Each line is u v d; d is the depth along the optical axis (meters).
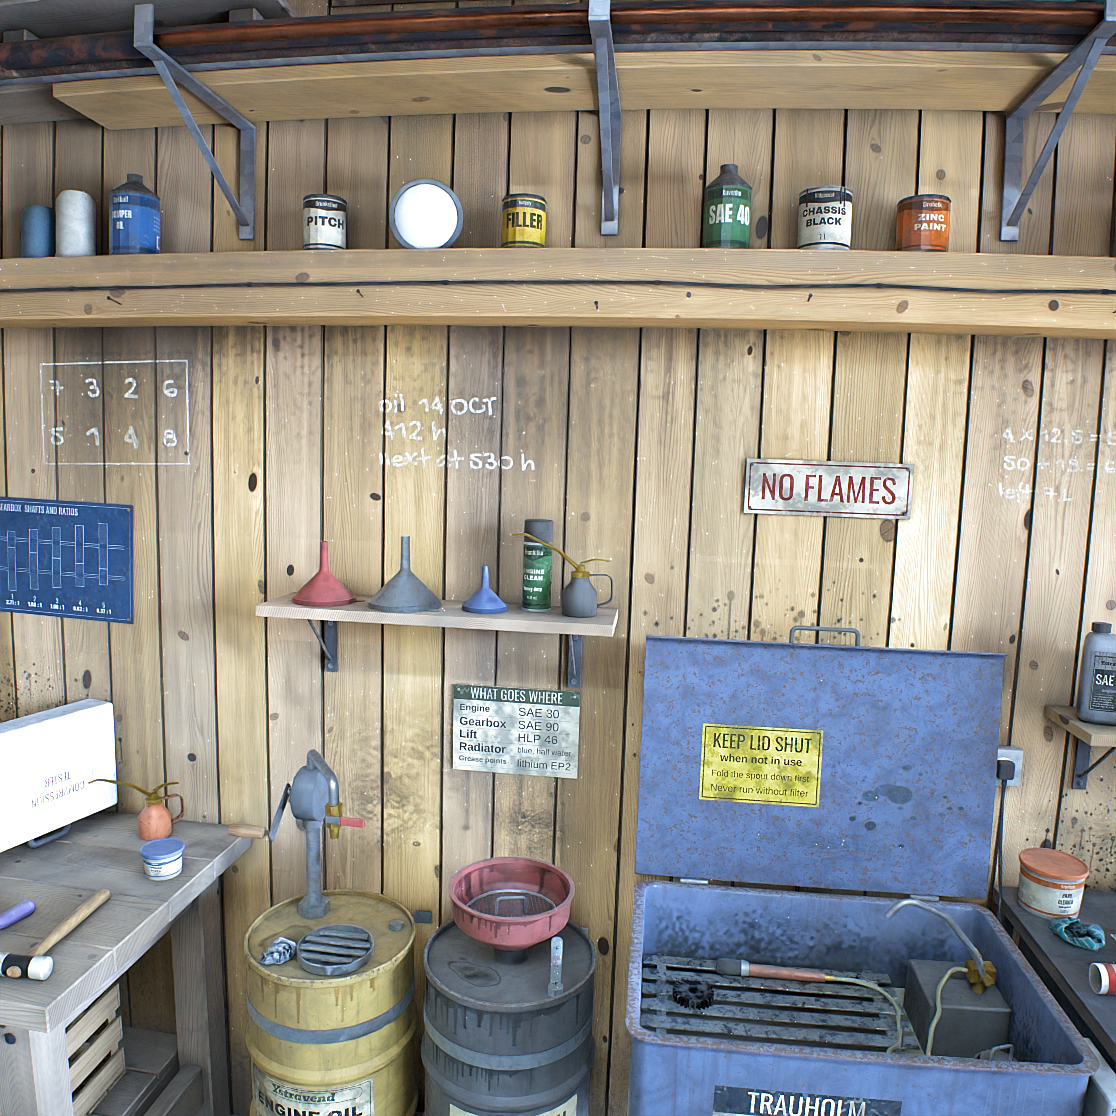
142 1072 1.969
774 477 1.817
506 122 1.813
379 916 1.831
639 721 1.919
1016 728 1.814
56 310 1.851
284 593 1.996
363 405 1.924
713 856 1.821
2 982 1.395
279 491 1.970
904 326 1.674
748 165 1.760
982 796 1.748
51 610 2.082
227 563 2.008
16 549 2.075
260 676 2.028
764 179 1.759
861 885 1.783
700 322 1.730
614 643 1.909
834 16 1.344
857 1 1.349
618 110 1.736
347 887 2.061
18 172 1.972
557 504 1.890
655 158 1.782
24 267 1.850
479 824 1.997
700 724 1.819
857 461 1.797
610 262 1.686
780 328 1.766
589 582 1.792
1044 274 1.582
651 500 1.862
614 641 1.908
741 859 1.814
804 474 1.809
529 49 1.502
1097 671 1.642
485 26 1.419
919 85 1.568
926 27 1.355
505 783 1.977
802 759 1.793
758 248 1.776
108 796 2.031
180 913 1.925
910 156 1.715
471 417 1.894
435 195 1.712
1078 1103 1.243
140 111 1.793
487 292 1.724
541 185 1.819
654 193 1.790
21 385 2.030
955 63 1.480
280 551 1.986
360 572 1.968
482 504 1.912
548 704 1.937
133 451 2.009
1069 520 1.753
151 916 1.642
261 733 2.044
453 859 2.015
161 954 2.153
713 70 1.555
